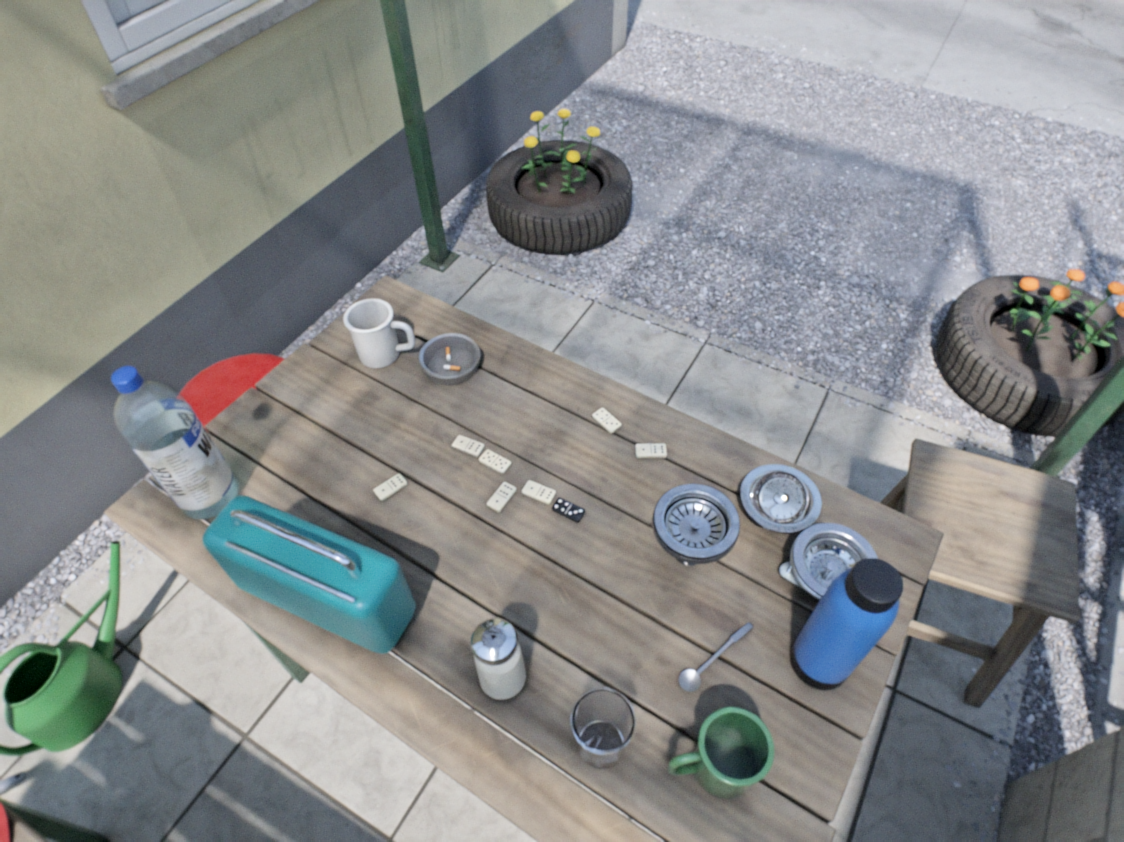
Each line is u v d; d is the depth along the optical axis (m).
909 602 1.001
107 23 1.498
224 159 1.881
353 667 0.956
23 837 1.096
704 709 0.915
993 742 1.574
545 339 2.369
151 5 1.582
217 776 1.557
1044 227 2.707
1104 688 1.638
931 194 2.840
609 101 3.321
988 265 2.575
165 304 1.895
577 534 1.075
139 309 1.832
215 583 1.035
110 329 1.782
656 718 0.911
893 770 1.543
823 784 0.858
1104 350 2.247
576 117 3.247
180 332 1.971
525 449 1.175
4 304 1.537
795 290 2.500
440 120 2.602
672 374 2.266
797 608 0.997
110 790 1.541
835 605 0.791
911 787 1.521
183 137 1.755
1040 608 1.298
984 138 3.091
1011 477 1.470
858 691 0.925
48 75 1.439
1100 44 3.639
